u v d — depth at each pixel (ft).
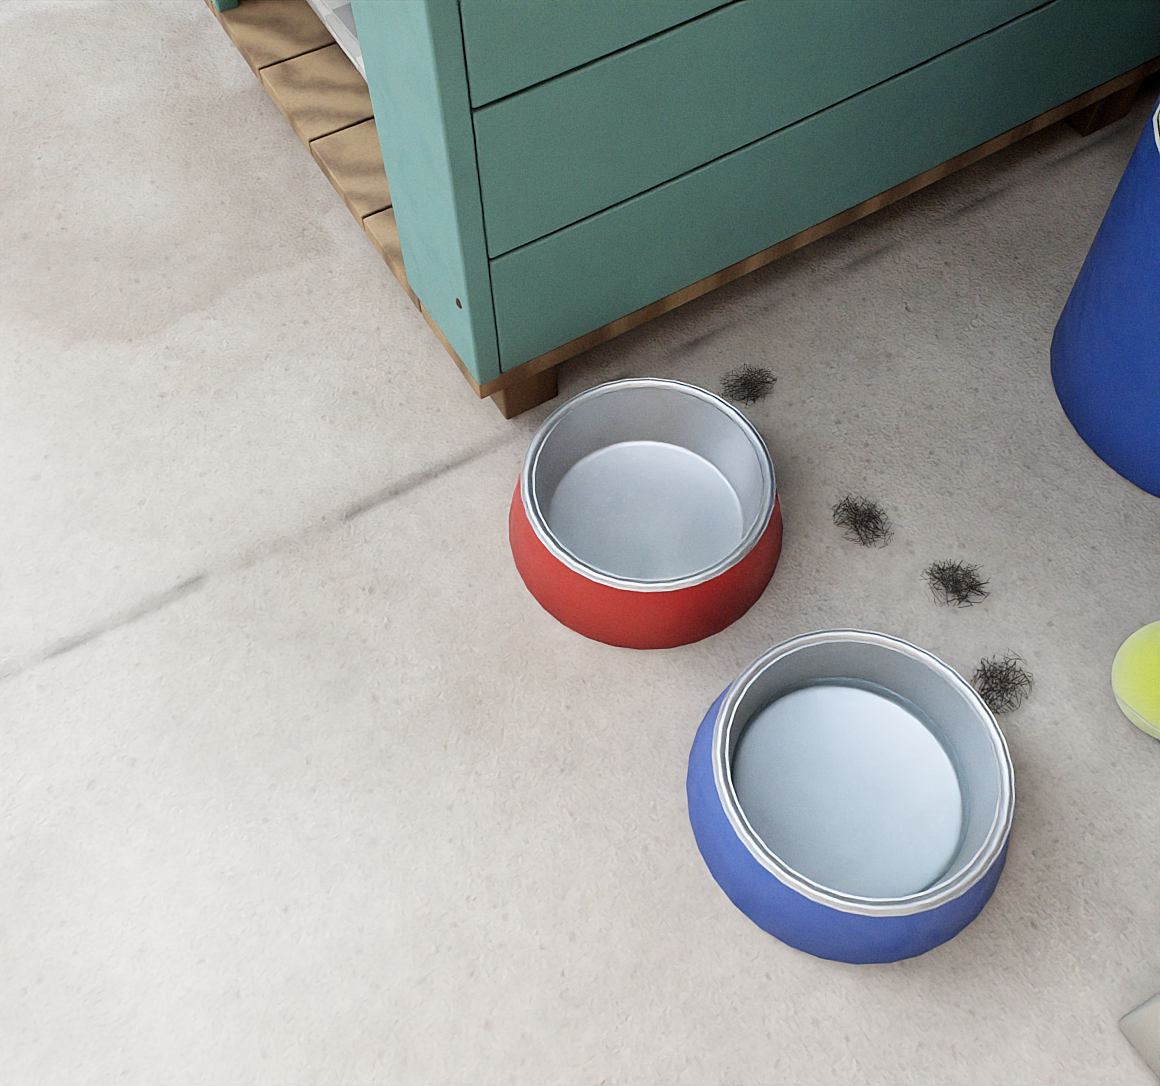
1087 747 2.184
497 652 2.273
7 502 2.442
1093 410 2.444
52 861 2.075
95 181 2.902
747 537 2.205
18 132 2.977
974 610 2.324
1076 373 2.471
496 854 2.075
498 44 1.778
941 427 2.549
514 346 2.319
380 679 2.244
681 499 2.432
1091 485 2.473
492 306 2.199
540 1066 1.909
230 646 2.279
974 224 2.849
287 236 2.824
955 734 2.101
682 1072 1.905
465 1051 1.919
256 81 3.089
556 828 2.099
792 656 2.097
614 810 2.115
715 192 2.302
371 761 2.161
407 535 2.407
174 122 3.009
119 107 3.030
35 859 2.078
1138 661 2.089
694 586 2.160
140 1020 1.948
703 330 2.687
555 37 1.824
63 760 2.166
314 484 2.469
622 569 2.347
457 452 2.512
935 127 2.545
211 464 2.493
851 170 2.494
